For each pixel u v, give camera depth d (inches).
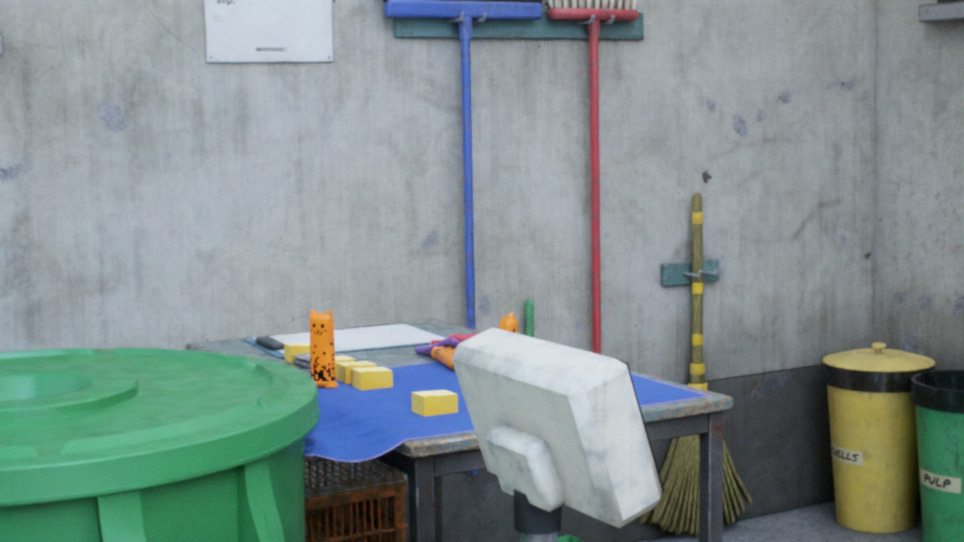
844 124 158.79
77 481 52.47
